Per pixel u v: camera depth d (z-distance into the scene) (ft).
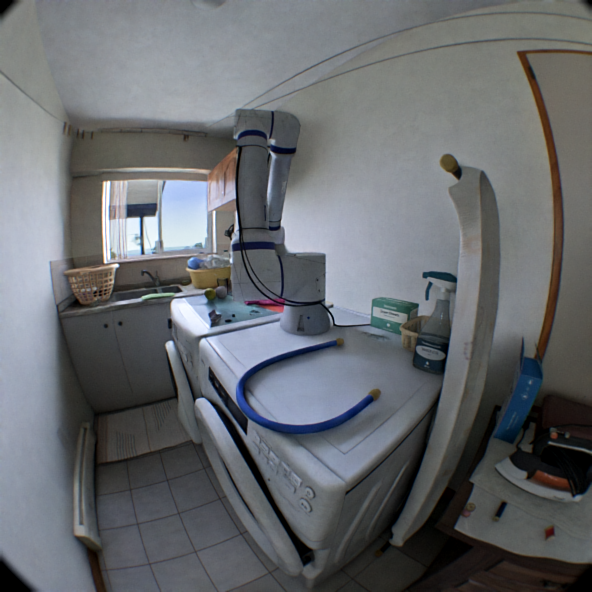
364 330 2.812
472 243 1.100
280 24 2.254
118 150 4.830
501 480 1.011
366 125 3.301
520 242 1.891
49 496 1.007
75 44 1.160
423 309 3.069
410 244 3.116
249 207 2.457
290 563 0.927
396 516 2.419
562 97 0.860
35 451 1.261
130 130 4.833
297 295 2.697
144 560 1.333
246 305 3.927
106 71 2.239
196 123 5.510
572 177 1.140
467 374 1.140
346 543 1.184
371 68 2.886
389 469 1.190
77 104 2.725
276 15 2.036
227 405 1.720
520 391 1.341
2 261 1.471
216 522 2.440
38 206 2.544
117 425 4.153
